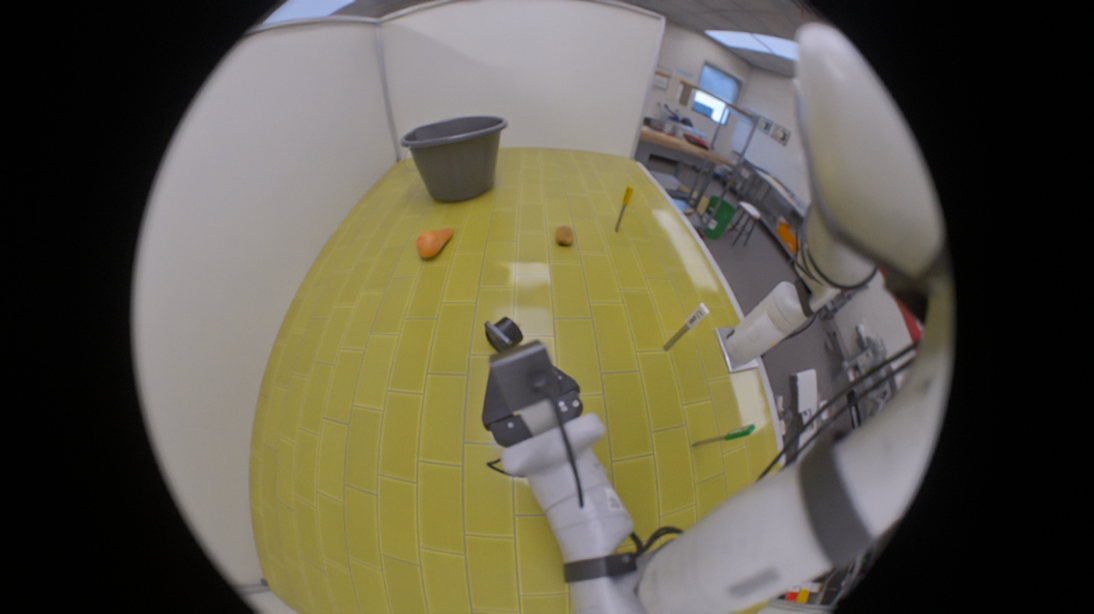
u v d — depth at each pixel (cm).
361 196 75.4
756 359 45.0
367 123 62.7
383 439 32.2
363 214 68.2
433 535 24.5
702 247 67.1
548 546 25.4
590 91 78.0
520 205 70.0
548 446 17.3
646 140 177.4
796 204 196.5
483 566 22.4
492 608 17.4
